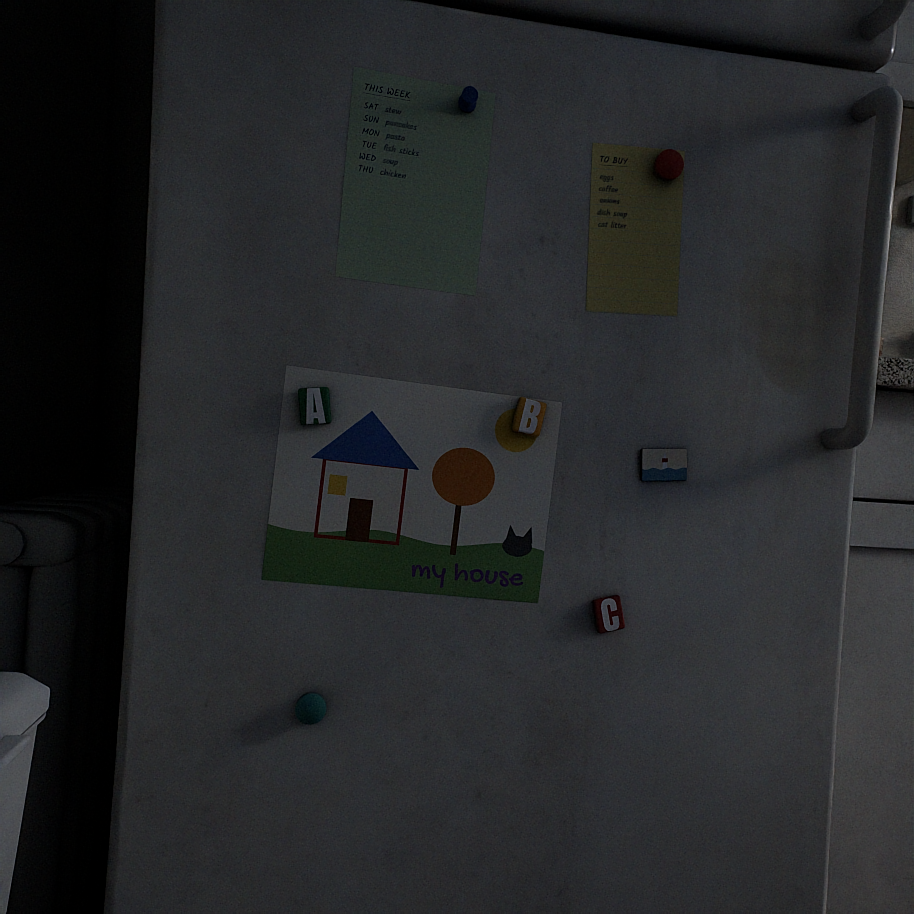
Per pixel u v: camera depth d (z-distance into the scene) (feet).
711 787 2.535
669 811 2.512
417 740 2.363
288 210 2.242
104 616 3.035
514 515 2.389
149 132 4.427
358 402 2.294
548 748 2.435
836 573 2.585
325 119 2.251
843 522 2.583
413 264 2.308
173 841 2.251
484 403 2.360
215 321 2.218
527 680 2.416
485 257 2.346
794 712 2.576
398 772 2.356
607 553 2.446
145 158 4.428
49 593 2.582
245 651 2.265
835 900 3.189
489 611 2.387
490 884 2.418
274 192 2.234
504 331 2.364
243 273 2.227
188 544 2.227
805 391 2.543
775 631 2.555
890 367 3.011
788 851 2.589
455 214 2.324
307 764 2.308
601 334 2.417
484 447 2.365
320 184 2.255
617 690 2.468
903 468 3.147
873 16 2.463
